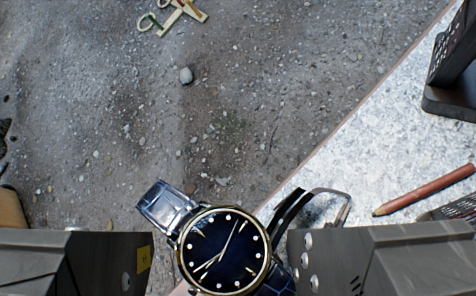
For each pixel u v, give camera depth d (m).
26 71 2.620
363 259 0.072
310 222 0.345
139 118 1.832
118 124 1.893
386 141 0.336
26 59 2.702
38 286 0.056
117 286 0.097
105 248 0.089
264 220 0.367
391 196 0.318
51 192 1.991
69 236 0.066
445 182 0.291
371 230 0.070
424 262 0.063
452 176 0.289
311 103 1.427
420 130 0.324
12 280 0.057
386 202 0.312
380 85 0.358
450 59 0.254
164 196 0.154
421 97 0.333
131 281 0.113
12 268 0.060
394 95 0.347
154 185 0.162
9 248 0.063
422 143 0.320
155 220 0.149
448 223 0.071
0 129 2.434
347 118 0.363
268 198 0.374
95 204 1.786
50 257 0.063
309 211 0.349
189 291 0.134
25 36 2.867
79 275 0.070
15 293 0.054
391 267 0.062
